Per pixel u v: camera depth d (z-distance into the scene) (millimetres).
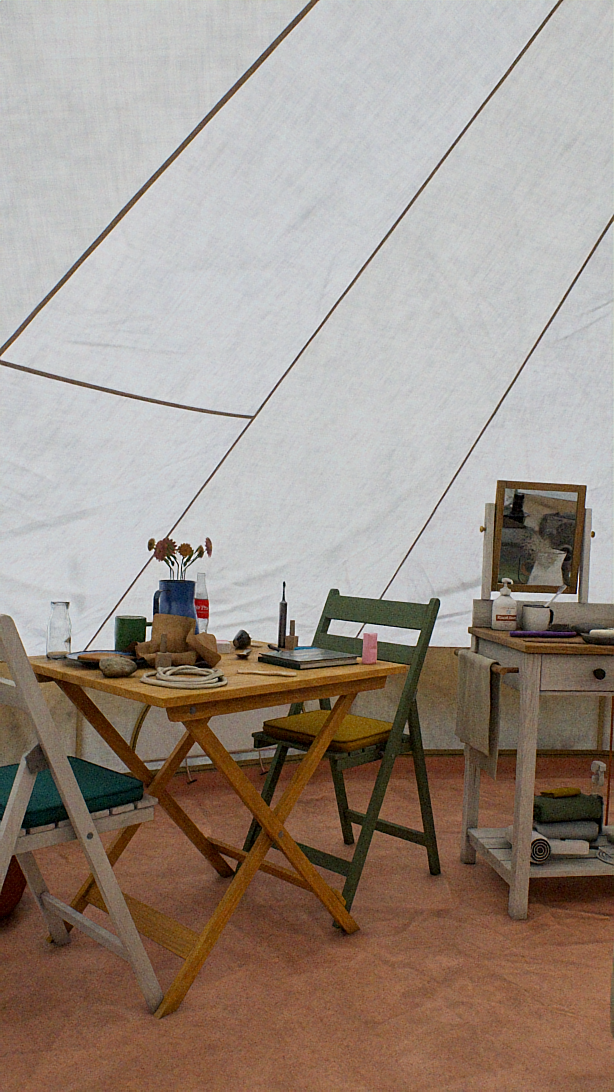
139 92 1393
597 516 2991
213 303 1809
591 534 2719
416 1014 1774
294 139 1556
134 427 2024
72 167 1448
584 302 2294
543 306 2279
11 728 2770
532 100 1761
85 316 1665
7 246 1513
